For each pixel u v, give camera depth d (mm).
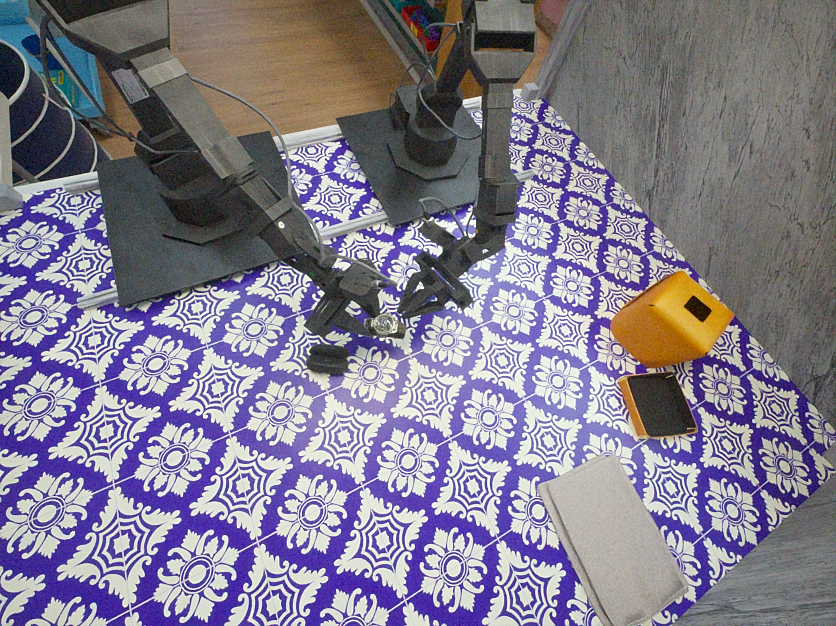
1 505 481
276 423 573
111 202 679
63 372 563
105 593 457
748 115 657
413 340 669
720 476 636
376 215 762
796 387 741
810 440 692
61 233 665
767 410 708
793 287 688
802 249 656
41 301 606
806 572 501
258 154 783
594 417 651
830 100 561
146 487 512
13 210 672
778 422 699
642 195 899
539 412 641
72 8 308
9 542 466
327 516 527
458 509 555
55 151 1224
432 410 616
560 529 558
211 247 667
